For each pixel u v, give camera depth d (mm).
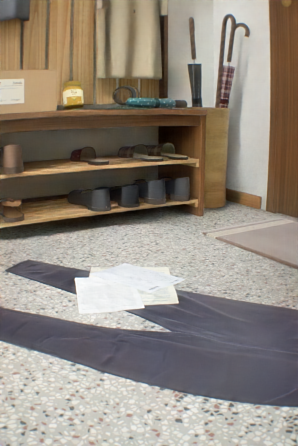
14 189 1869
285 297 1143
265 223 1824
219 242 1611
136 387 770
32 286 1210
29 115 1495
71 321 1008
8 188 1855
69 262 1401
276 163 1964
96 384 777
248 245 1542
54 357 862
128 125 1713
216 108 2004
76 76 1861
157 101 1769
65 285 1209
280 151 1934
